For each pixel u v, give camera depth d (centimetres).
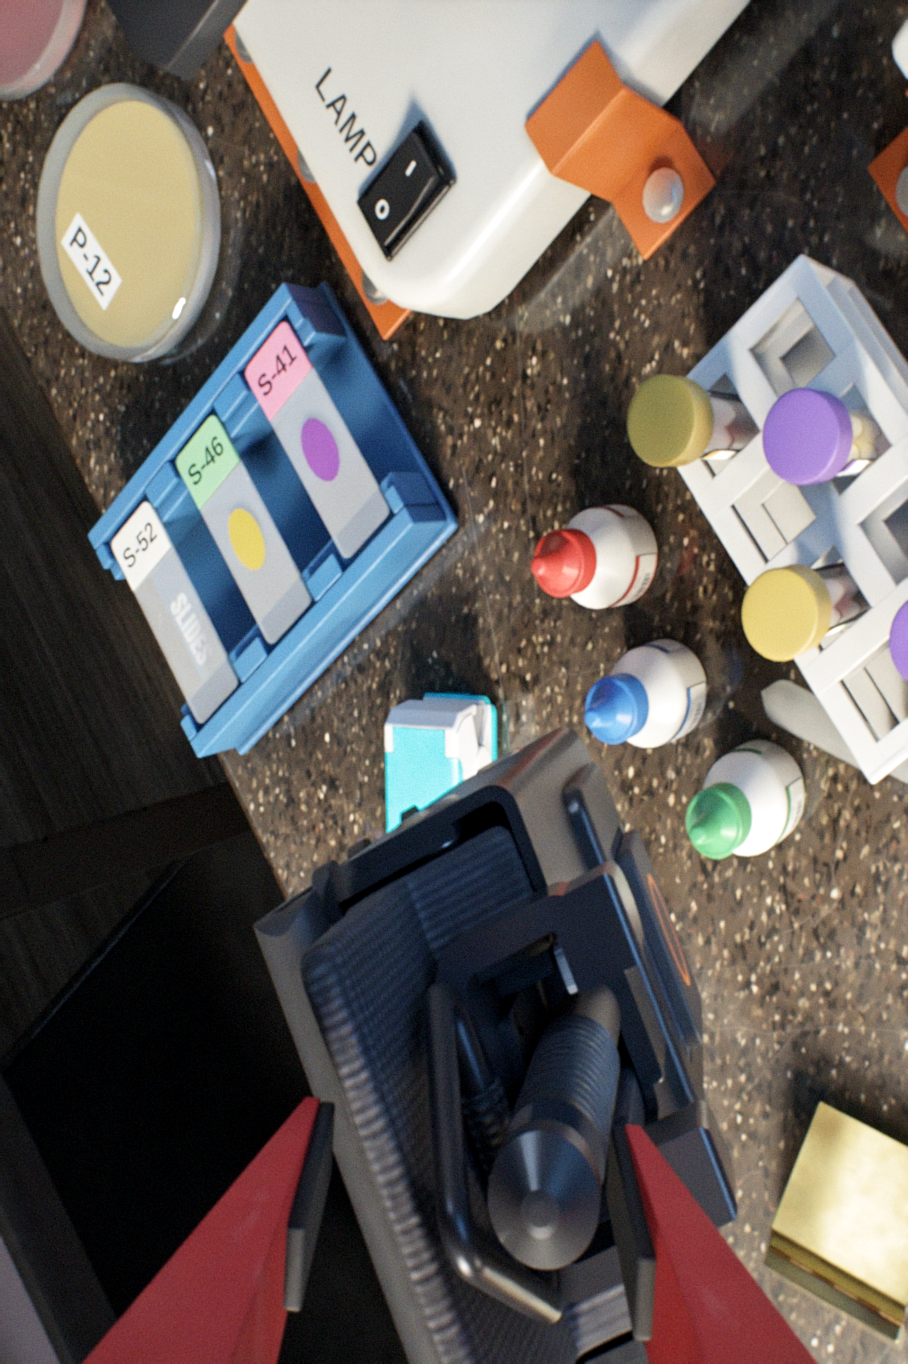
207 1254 13.5
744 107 46.7
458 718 50.5
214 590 58.6
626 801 50.9
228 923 152.2
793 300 40.3
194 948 154.9
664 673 46.6
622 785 50.9
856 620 41.4
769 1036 49.0
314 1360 151.1
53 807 190.7
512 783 20.8
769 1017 48.9
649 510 49.5
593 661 51.1
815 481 36.3
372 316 54.1
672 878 50.3
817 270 41.3
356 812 56.9
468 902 20.1
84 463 62.5
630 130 45.5
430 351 53.4
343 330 54.3
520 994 21.4
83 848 126.9
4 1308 104.2
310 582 53.0
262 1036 151.1
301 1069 148.8
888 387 39.2
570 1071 17.6
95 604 183.9
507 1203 15.3
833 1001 47.8
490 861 20.1
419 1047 18.4
